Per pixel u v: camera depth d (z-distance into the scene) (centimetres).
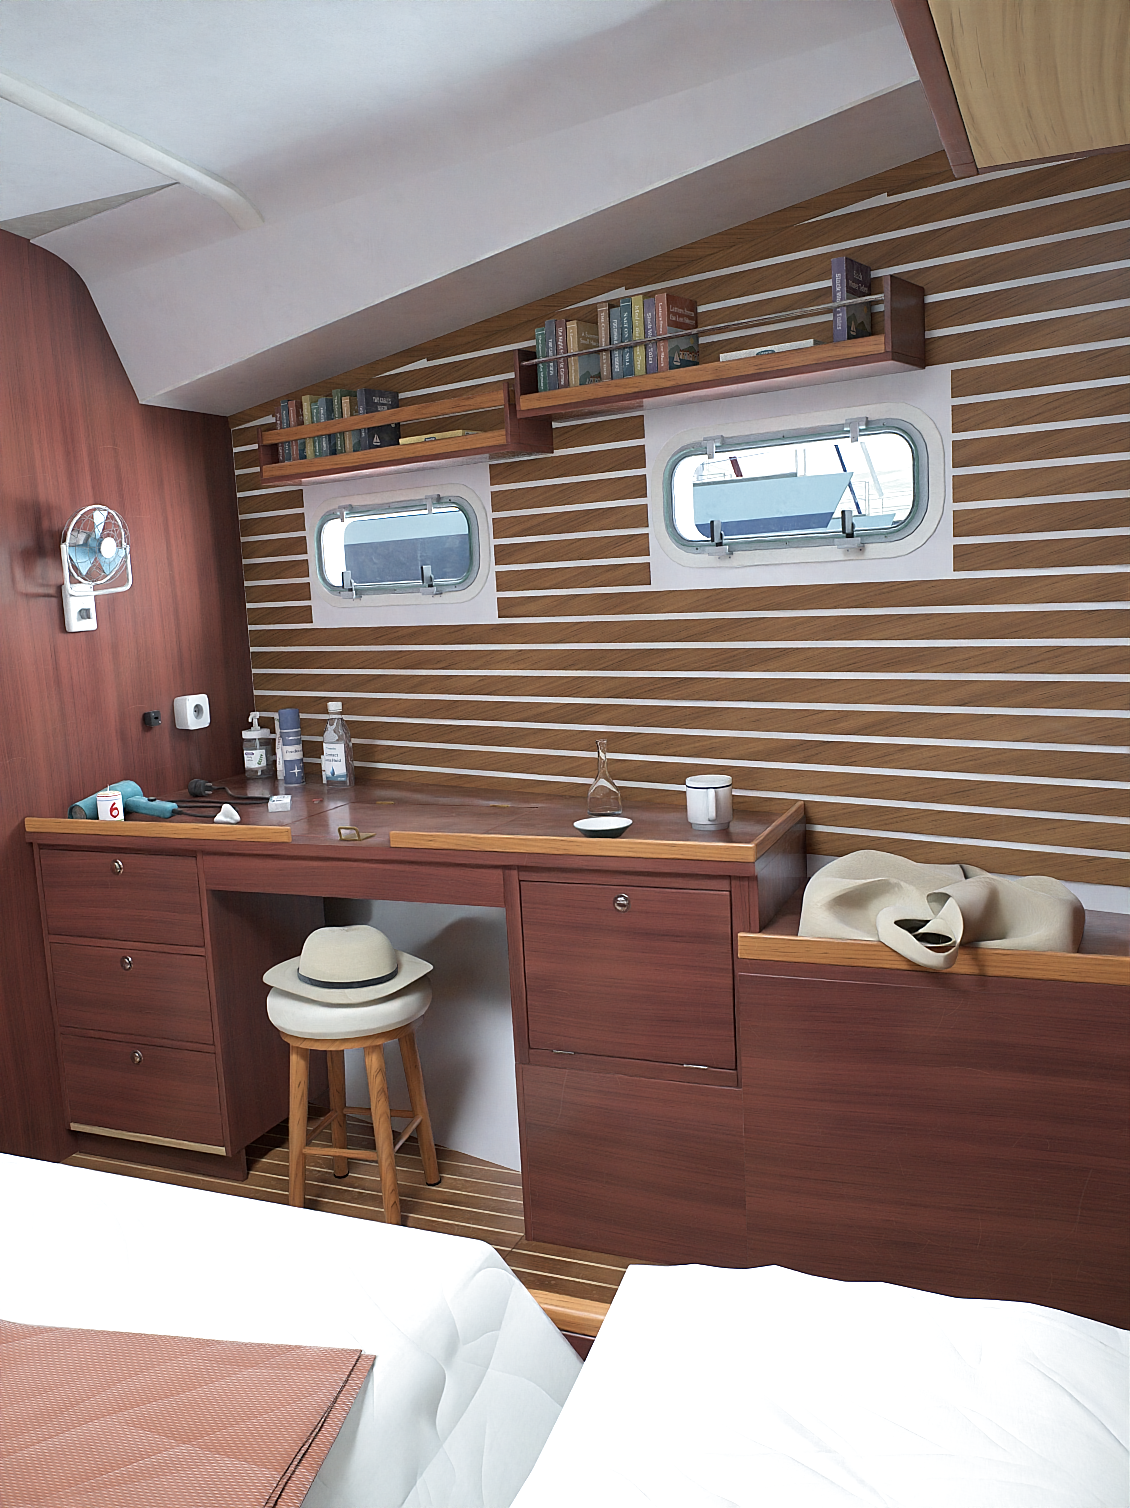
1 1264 108.9
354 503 299.9
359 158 220.5
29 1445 84.3
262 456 297.6
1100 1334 83.0
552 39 181.1
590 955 216.3
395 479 291.2
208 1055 253.4
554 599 266.7
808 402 225.0
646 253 236.4
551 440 260.5
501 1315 104.1
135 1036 260.4
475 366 271.1
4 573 257.2
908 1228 186.2
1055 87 69.0
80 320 276.1
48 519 268.1
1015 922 185.7
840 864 202.8
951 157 80.4
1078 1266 177.2
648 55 185.3
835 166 203.4
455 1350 98.1
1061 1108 174.9
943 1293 185.6
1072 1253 177.3
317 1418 85.4
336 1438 85.7
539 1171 226.8
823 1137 189.3
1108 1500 63.7
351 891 233.7
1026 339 199.9
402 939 296.2
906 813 224.1
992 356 203.6
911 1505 62.0
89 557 265.0
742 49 180.6
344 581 299.7
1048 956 172.8
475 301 251.4
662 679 252.5
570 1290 213.1
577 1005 218.7
